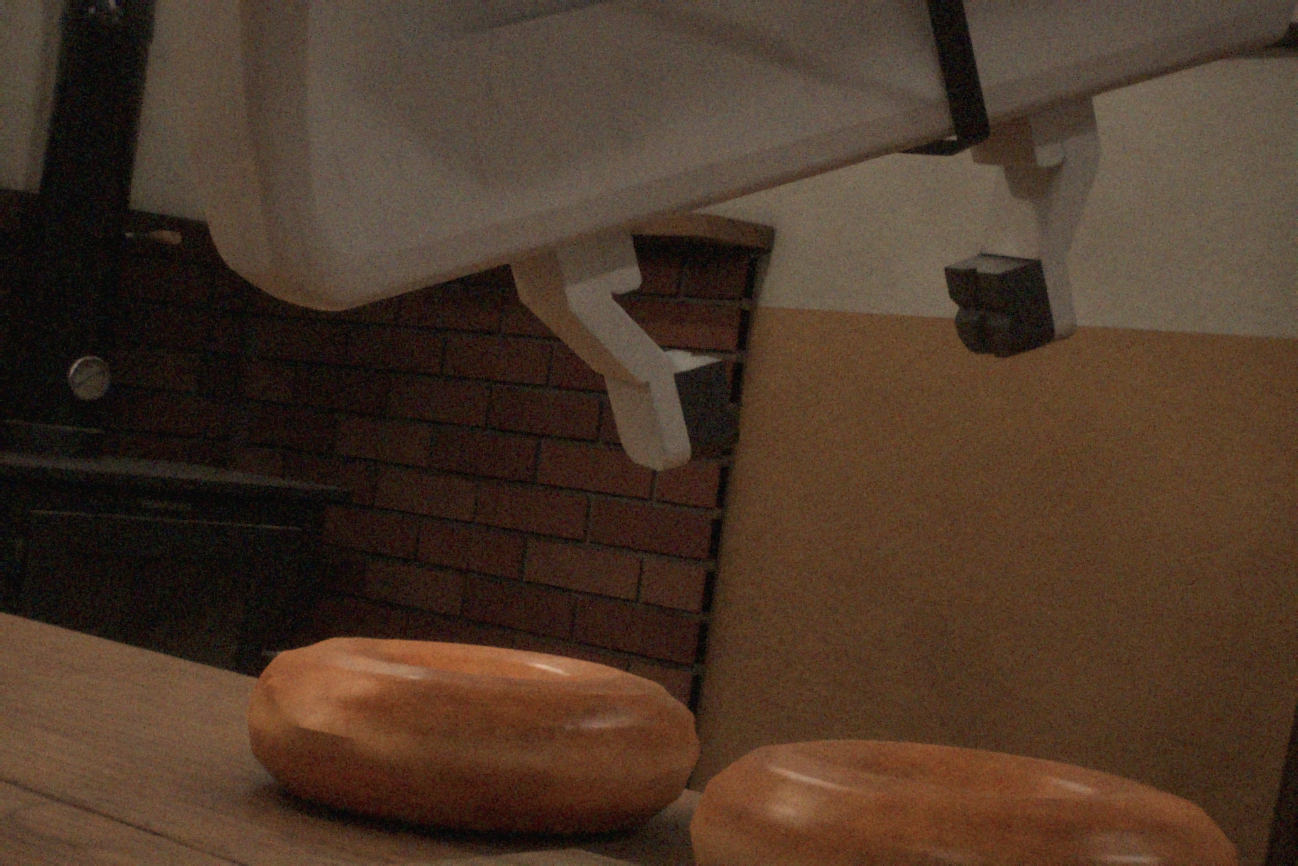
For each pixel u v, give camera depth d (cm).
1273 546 270.2
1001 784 48.5
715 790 45.8
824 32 40.7
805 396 320.7
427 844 51.5
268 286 38.8
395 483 373.6
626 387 42.2
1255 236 275.5
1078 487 289.1
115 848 47.4
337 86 37.1
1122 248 287.9
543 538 350.1
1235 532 273.7
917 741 302.4
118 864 45.9
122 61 335.9
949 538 301.8
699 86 39.9
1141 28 43.2
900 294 311.0
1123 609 283.1
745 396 328.2
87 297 335.7
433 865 40.2
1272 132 275.2
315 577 385.5
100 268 336.5
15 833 47.8
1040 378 294.4
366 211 37.8
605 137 39.3
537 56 38.6
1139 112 288.0
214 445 403.3
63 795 52.6
